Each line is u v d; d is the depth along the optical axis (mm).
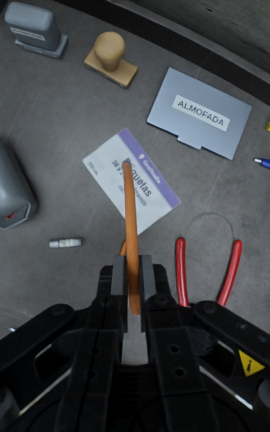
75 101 341
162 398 68
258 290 381
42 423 67
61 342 107
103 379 76
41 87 336
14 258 356
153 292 124
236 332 98
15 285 360
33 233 354
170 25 290
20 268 358
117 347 96
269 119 357
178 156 355
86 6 310
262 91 327
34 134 342
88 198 354
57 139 344
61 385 80
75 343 109
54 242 346
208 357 111
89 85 340
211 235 368
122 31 334
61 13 327
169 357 83
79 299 367
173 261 369
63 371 108
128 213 152
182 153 355
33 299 363
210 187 361
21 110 338
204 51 303
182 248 359
